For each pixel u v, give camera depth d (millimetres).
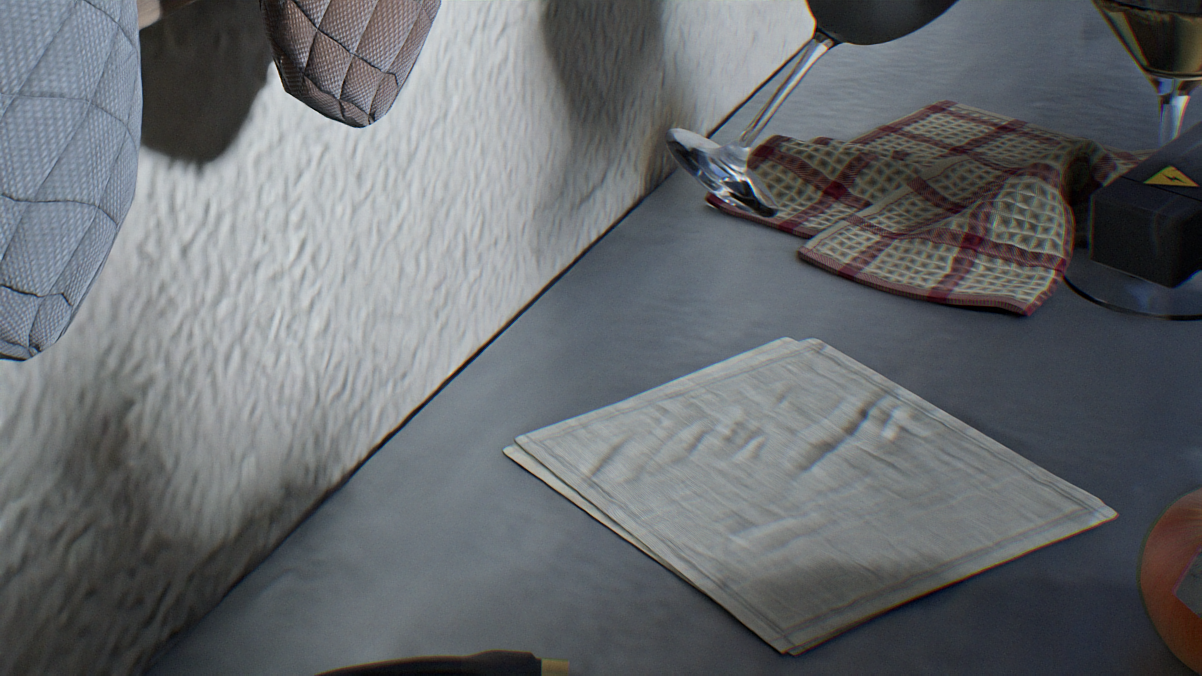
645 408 924
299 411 856
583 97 1066
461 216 962
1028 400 916
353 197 868
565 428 912
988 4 1414
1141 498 839
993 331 978
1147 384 924
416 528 849
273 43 685
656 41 1143
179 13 735
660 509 847
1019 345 963
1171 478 852
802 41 1372
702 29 1204
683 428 906
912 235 1055
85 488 730
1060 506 833
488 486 875
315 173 837
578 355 979
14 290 560
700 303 1022
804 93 1280
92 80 575
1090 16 1379
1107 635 757
